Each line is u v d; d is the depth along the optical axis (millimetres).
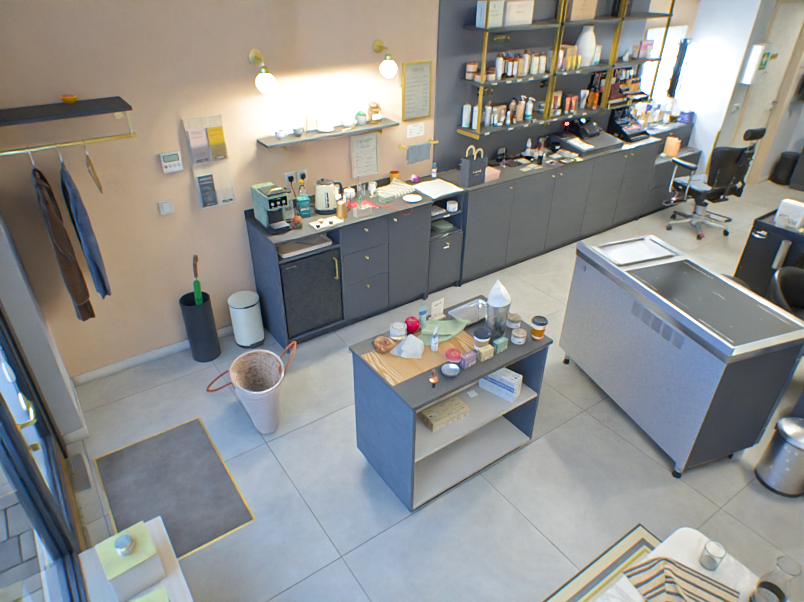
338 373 3861
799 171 6822
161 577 2092
